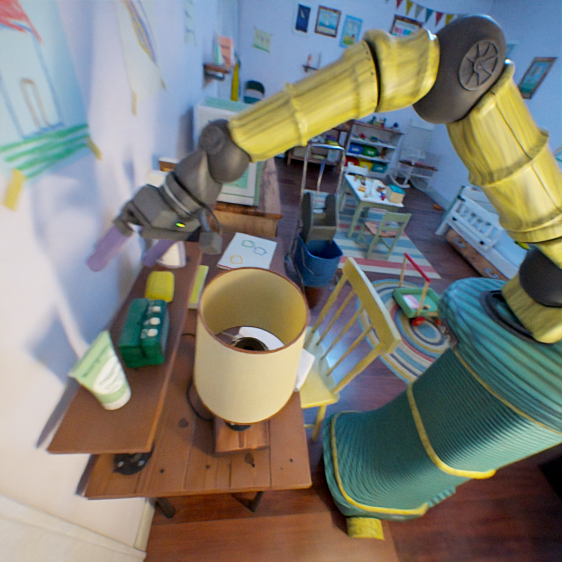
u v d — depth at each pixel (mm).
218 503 1078
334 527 1091
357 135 4680
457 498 1256
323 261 1867
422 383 830
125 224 318
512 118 297
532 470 1425
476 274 2954
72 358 456
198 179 328
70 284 436
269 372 340
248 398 366
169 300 613
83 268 469
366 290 938
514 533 1195
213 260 1070
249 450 572
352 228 2933
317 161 4658
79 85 421
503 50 268
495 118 298
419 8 3832
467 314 487
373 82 284
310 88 295
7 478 339
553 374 410
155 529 989
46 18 344
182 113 1057
